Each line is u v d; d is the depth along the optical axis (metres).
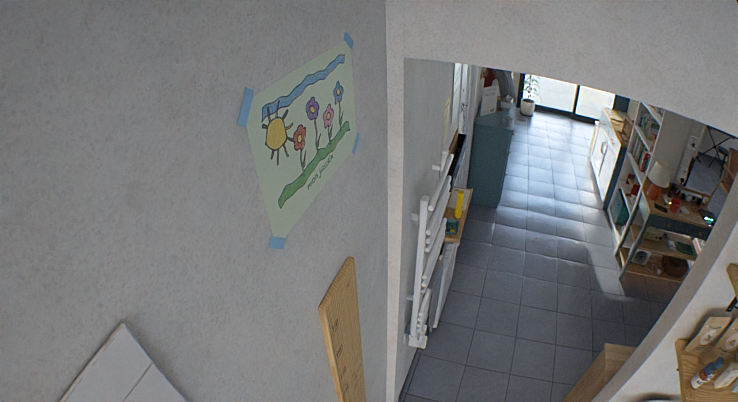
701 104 0.535
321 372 0.783
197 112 0.323
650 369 1.006
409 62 0.823
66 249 0.211
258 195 0.452
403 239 1.114
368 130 0.774
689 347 0.817
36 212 0.182
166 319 0.328
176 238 0.330
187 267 0.350
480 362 2.462
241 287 0.450
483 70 3.634
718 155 4.561
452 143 2.054
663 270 2.784
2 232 0.155
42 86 0.166
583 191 4.077
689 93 0.539
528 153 4.826
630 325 2.509
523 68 0.688
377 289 1.104
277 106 0.447
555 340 2.529
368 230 0.907
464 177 3.556
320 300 0.704
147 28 0.239
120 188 0.256
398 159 0.934
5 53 0.129
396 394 1.783
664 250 2.617
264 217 0.474
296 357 0.644
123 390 0.264
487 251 3.367
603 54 0.595
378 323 1.211
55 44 0.165
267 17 0.382
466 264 3.254
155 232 0.302
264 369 0.537
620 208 3.321
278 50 0.421
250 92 0.390
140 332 0.294
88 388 0.225
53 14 0.154
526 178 4.326
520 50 0.668
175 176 0.315
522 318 2.734
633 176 3.270
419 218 1.310
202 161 0.346
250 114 0.401
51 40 0.161
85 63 0.195
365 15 0.635
